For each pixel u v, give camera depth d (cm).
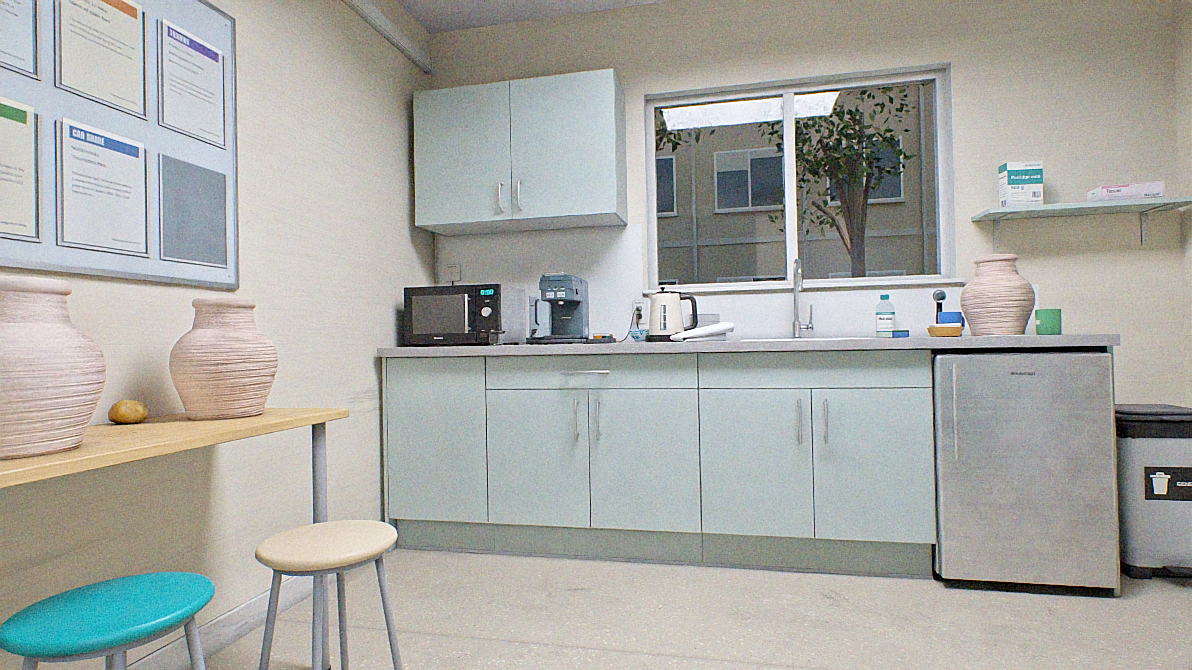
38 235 142.3
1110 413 212.2
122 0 163.5
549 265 319.9
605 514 254.5
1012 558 218.5
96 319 156.2
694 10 304.9
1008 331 239.8
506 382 264.3
